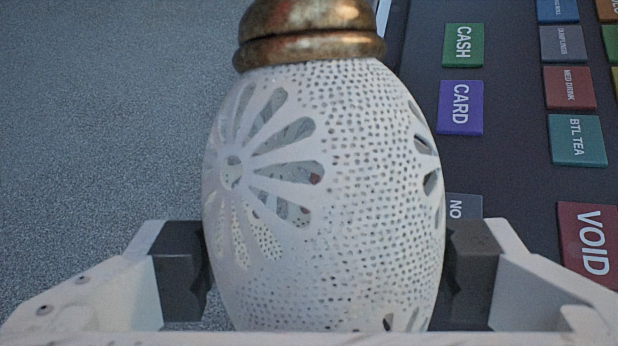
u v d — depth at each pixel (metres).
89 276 0.090
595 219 0.242
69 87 1.710
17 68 1.761
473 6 0.379
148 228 0.108
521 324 0.095
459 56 0.338
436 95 0.322
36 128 1.589
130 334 0.066
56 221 1.378
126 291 0.094
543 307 0.089
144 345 0.063
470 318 0.103
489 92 0.316
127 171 1.494
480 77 0.326
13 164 1.496
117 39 1.879
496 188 0.268
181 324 1.210
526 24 0.353
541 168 0.271
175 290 0.102
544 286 0.088
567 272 0.089
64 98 1.676
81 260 1.307
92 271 0.092
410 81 0.336
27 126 1.593
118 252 1.325
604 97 0.296
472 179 0.274
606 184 0.257
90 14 1.970
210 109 1.666
